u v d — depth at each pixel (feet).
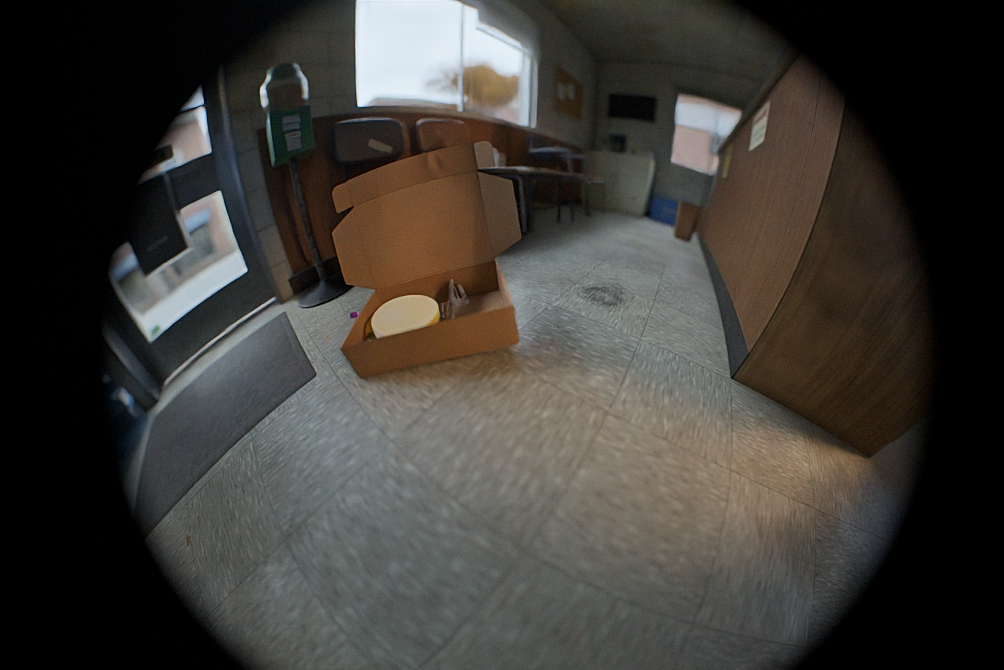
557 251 3.983
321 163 2.298
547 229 5.344
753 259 1.763
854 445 0.856
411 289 2.211
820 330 0.954
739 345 1.746
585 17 2.728
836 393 0.964
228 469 0.881
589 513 1.041
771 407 1.441
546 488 1.155
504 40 2.754
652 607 0.622
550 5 2.328
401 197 1.767
